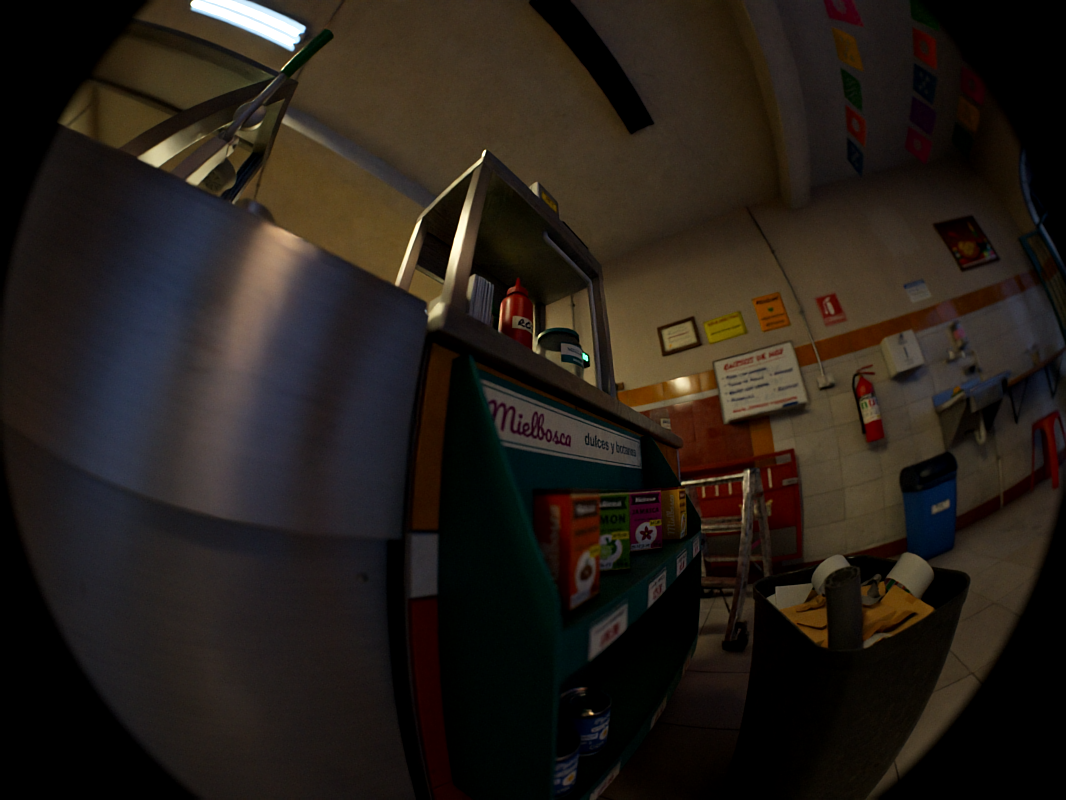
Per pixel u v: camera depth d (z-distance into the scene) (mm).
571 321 3071
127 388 71
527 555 199
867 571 273
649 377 2344
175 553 82
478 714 163
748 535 949
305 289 199
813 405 1448
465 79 1302
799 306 1635
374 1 640
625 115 1503
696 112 1398
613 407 615
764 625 305
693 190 2052
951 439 588
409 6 741
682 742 316
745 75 1009
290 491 160
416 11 786
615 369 2574
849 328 1353
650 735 375
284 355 178
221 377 135
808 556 1168
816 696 105
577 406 542
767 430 1628
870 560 275
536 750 120
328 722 103
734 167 1745
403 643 210
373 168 1745
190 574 86
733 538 1496
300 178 1766
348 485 198
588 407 566
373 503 210
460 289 363
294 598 145
